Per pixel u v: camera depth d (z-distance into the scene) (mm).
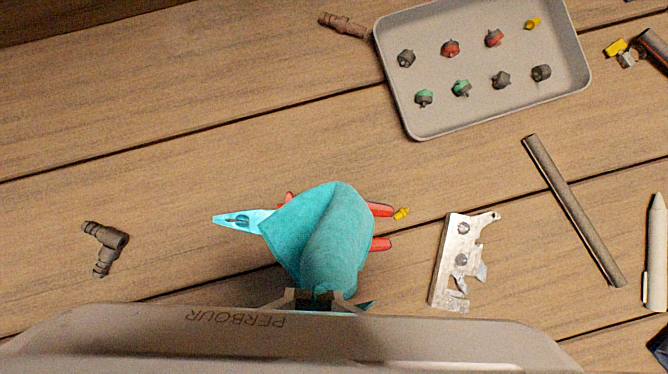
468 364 128
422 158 430
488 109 432
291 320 148
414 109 430
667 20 447
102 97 426
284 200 423
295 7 438
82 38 430
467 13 439
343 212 326
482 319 163
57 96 425
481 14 439
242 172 424
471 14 439
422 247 423
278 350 127
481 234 426
